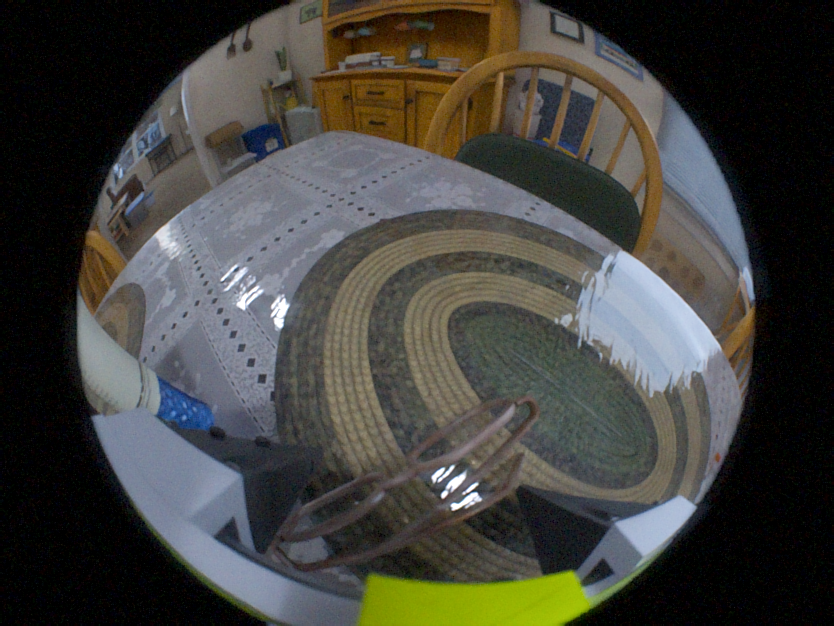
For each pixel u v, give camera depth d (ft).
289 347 0.503
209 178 5.702
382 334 0.523
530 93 0.913
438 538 0.319
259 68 4.294
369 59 3.535
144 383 0.239
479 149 1.216
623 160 2.866
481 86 2.589
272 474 0.183
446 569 0.286
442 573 0.281
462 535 0.321
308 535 0.222
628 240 1.062
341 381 0.467
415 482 0.373
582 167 0.996
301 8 2.435
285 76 4.902
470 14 2.088
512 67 0.837
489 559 0.292
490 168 1.251
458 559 0.296
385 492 0.282
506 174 1.232
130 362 0.220
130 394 0.200
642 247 1.077
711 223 1.986
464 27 2.438
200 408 0.386
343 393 0.455
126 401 0.190
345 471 0.379
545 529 0.217
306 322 0.536
